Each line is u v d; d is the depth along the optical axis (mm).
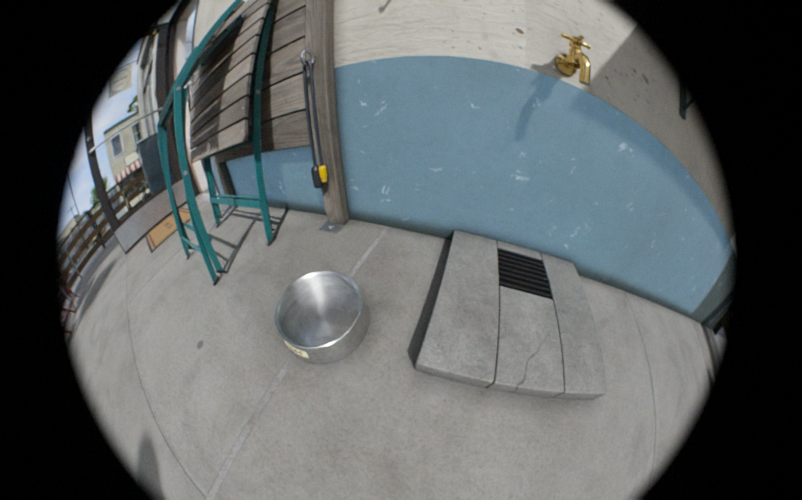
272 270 502
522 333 314
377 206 626
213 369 268
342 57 330
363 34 273
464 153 425
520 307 359
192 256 554
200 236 374
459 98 339
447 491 154
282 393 267
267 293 438
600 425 160
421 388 291
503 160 397
